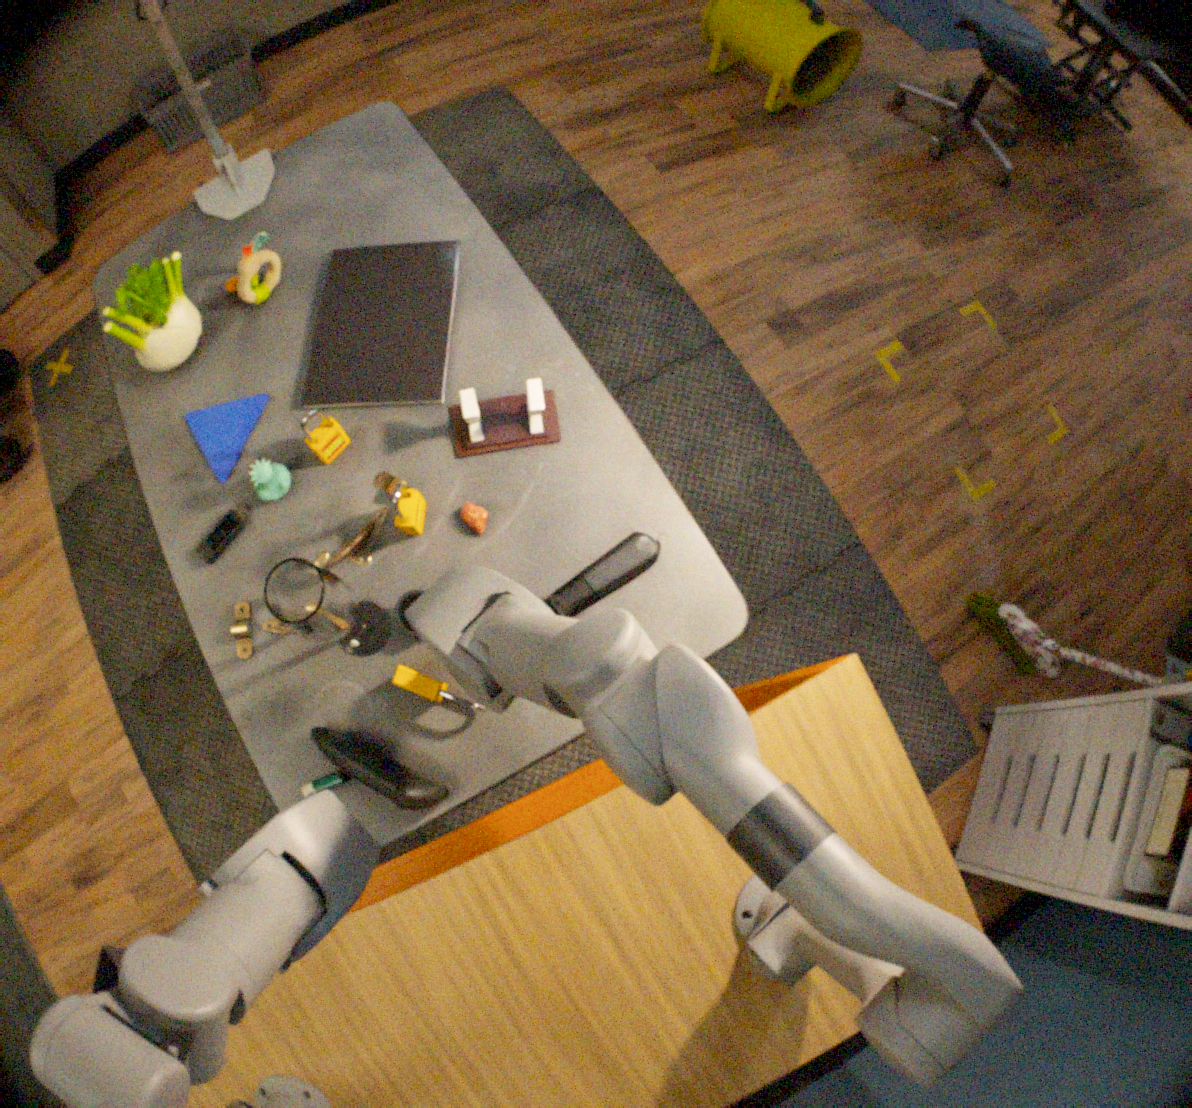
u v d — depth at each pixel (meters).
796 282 1.854
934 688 1.648
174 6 1.491
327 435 0.743
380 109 0.897
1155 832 0.922
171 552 0.759
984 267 1.914
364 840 0.501
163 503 0.770
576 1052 0.695
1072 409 1.833
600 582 0.749
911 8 2.227
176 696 1.571
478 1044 0.692
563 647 0.454
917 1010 0.284
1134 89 2.334
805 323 1.828
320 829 0.473
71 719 1.549
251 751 0.722
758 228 1.885
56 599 1.607
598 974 0.715
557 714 0.745
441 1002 0.701
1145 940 1.014
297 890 0.430
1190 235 2.088
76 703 1.558
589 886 0.734
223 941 0.337
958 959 0.275
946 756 1.618
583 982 0.713
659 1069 0.693
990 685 1.665
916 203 1.949
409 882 1.381
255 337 0.814
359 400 0.790
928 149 2.012
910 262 1.895
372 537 0.770
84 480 1.664
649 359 1.775
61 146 1.704
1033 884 1.159
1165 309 1.964
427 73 1.986
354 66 1.996
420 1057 0.685
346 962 0.704
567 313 1.792
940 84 2.110
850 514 1.731
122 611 1.602
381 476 0.783
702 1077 0.692
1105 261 1.978
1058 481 1.783
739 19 1.716
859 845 0.751
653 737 0.368
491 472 0.790
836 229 1.902
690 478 1.719
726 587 0.776
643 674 0.392
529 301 0.833
